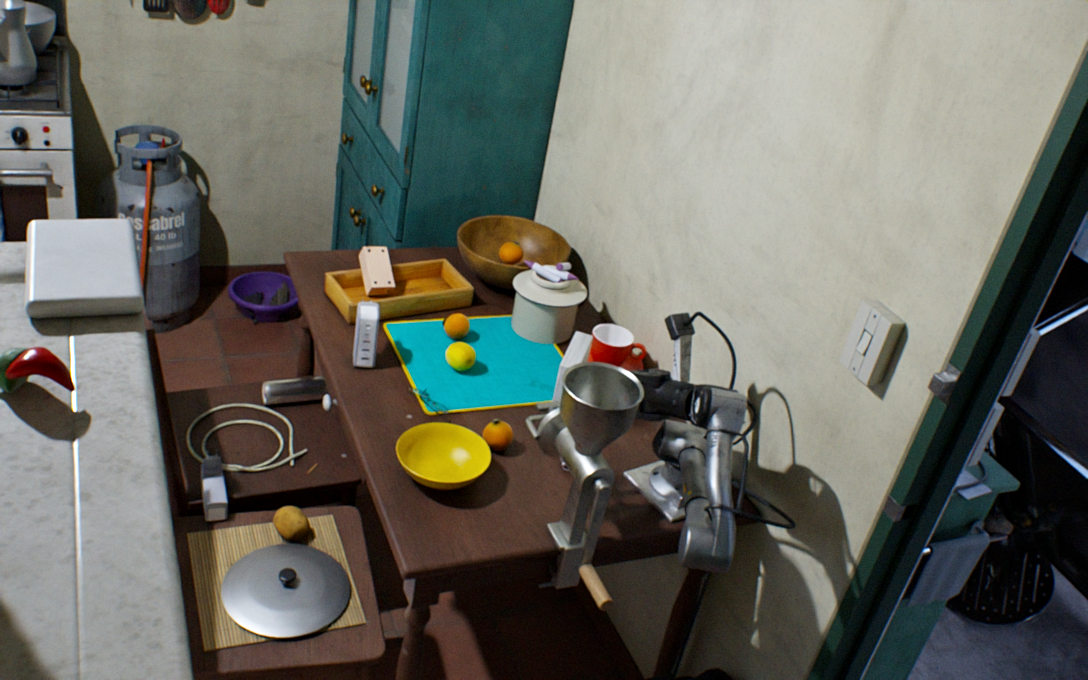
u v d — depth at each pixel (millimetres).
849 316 1666
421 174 2603
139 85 3250
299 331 3549
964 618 2864
